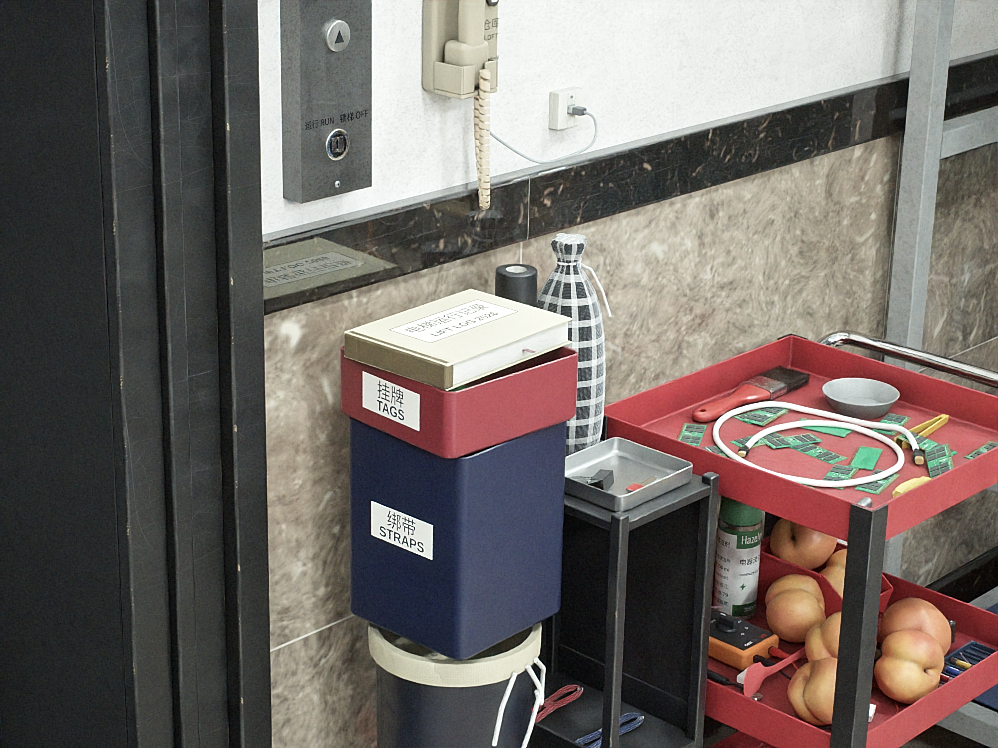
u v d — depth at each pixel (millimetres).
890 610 2672
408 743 2306
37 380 2195
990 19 3164
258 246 2139
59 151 2066
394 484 2216
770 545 2847
